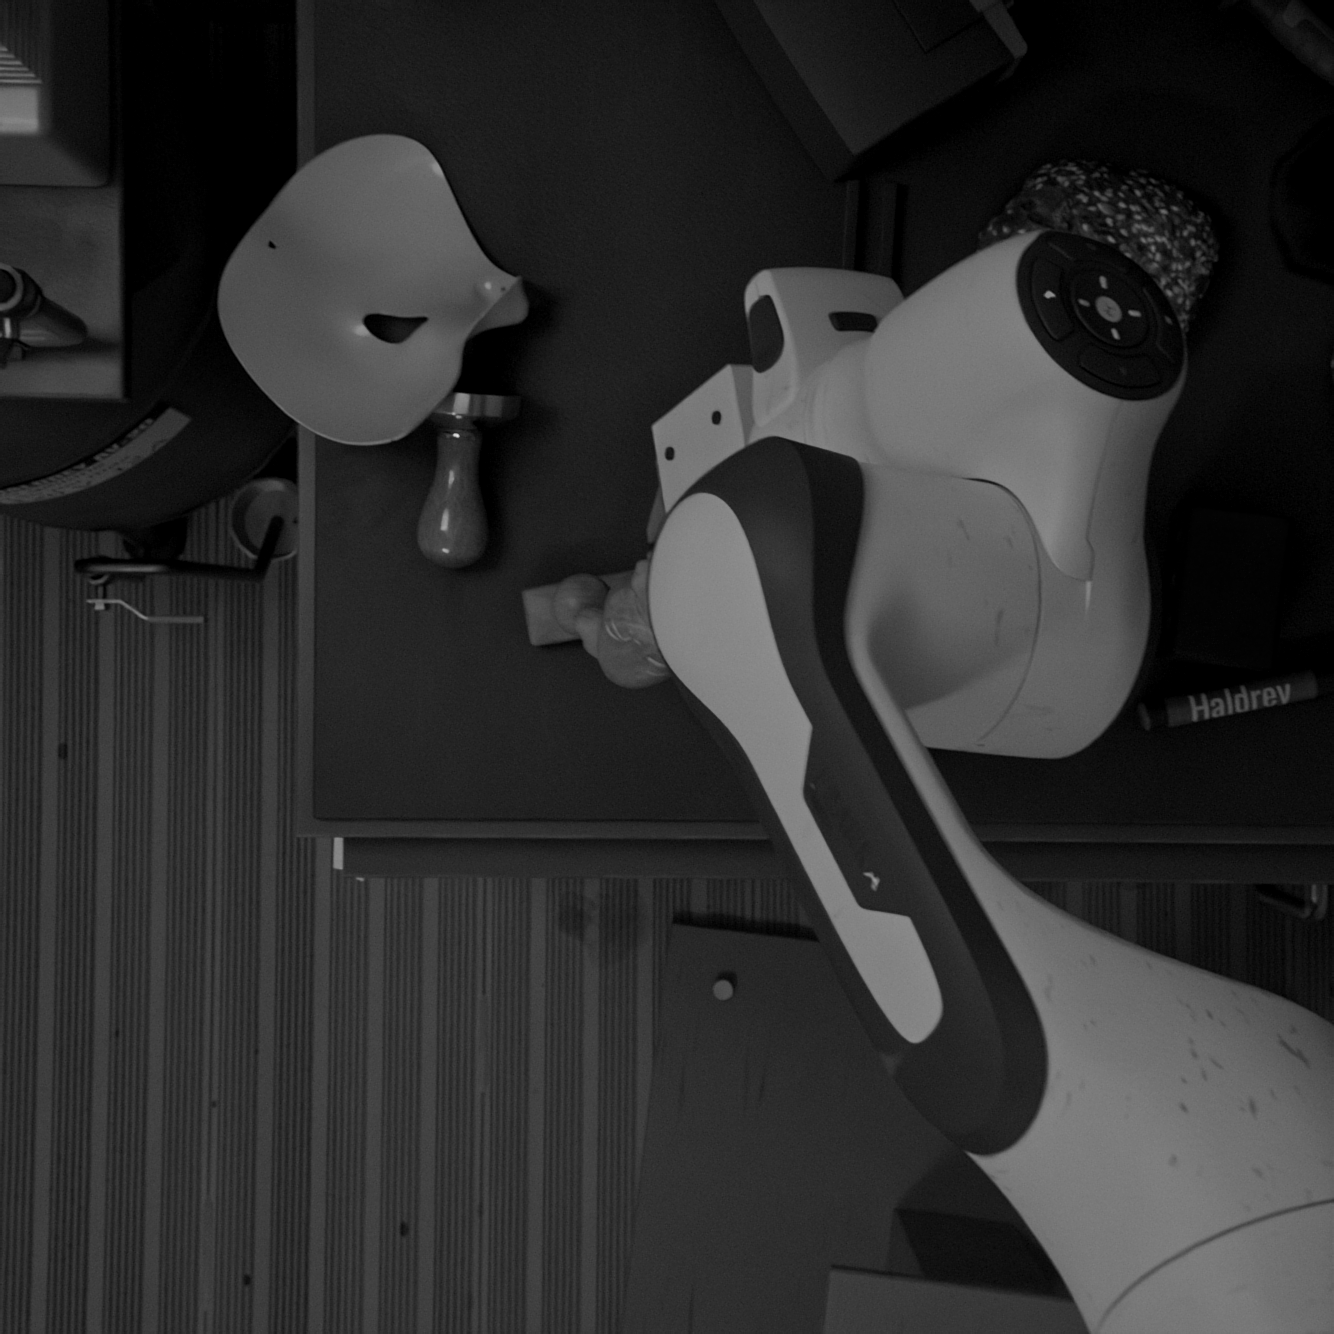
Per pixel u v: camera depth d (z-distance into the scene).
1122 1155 0.658
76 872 1.994
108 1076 1.993
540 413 1.213
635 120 1.215
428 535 1.180
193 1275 1.992
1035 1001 0.671
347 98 1.214
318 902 1.995
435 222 1.210
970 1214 1.980
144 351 1.337
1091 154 1.215
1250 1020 0.676
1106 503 0.800
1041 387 0.789
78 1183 1.993
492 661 1.212
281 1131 1.995
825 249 1.214
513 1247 1.993
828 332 0.928
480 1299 1.995
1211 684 1.214
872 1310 1.261
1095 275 0.806
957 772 1.213
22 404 1.315
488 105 1.214
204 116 1.358
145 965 1.994
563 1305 1.995
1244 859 1.256
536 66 1.215
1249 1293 0.627
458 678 1.212
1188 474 1.214
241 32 2.000
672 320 1.214
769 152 1.215
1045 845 1.256
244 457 1.716
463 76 1.214
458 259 1.205
